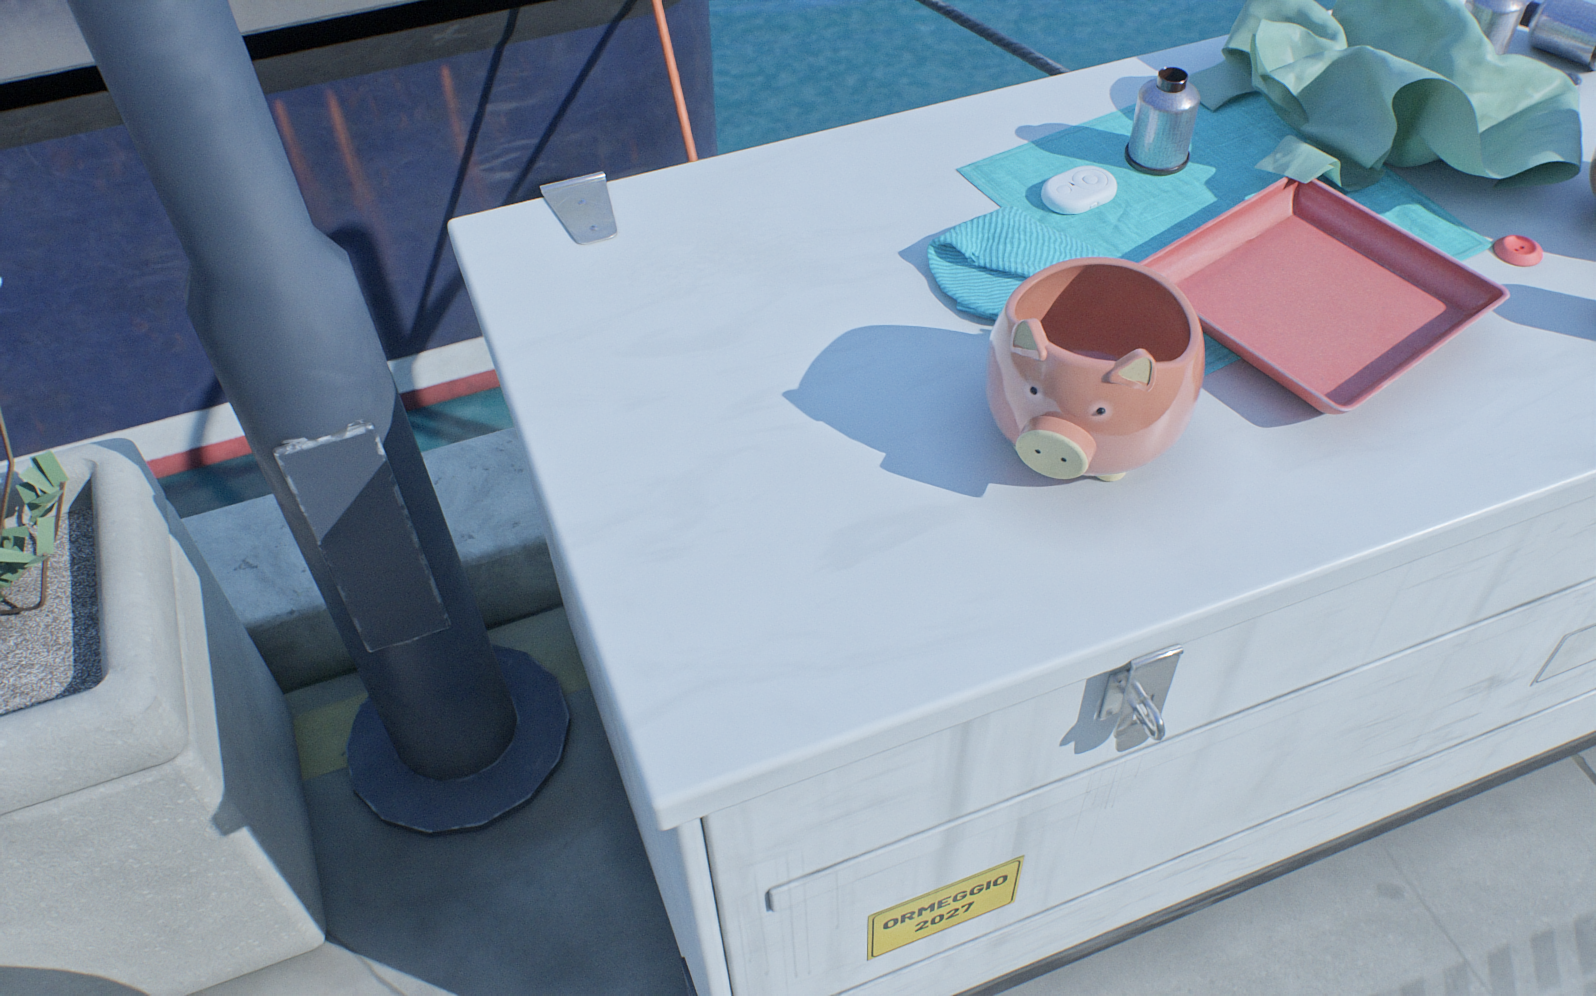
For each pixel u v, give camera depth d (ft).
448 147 8.412
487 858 4.183
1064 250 3.186
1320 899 4.070
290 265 2.859
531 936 4.016
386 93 8.003
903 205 3.368
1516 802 4.276
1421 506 2.701
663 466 2.792
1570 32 3.683
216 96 2.539
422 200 8.612
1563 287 3.138
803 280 3.181
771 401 2.915
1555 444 2.810
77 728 2.947
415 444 3.434
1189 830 3.466
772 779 2.362
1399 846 4.181
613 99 8.609
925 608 2.546
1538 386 2.923
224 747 3.452
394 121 8.151
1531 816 4.244
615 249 3.264
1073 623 2.520
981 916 3.340
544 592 4.722
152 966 3.696
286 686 4.562
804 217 3.340
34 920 3.355
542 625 4.762
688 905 2.719
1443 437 2.826
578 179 3.423
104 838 3.232
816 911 2.938
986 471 2.775
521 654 4.636
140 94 2.491
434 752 4.162
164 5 2.385
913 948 3.320
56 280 8.065
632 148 8.927
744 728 2.377
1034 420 2.570
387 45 7.767
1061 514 2.696
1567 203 3.348
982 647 2.486
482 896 4.091
